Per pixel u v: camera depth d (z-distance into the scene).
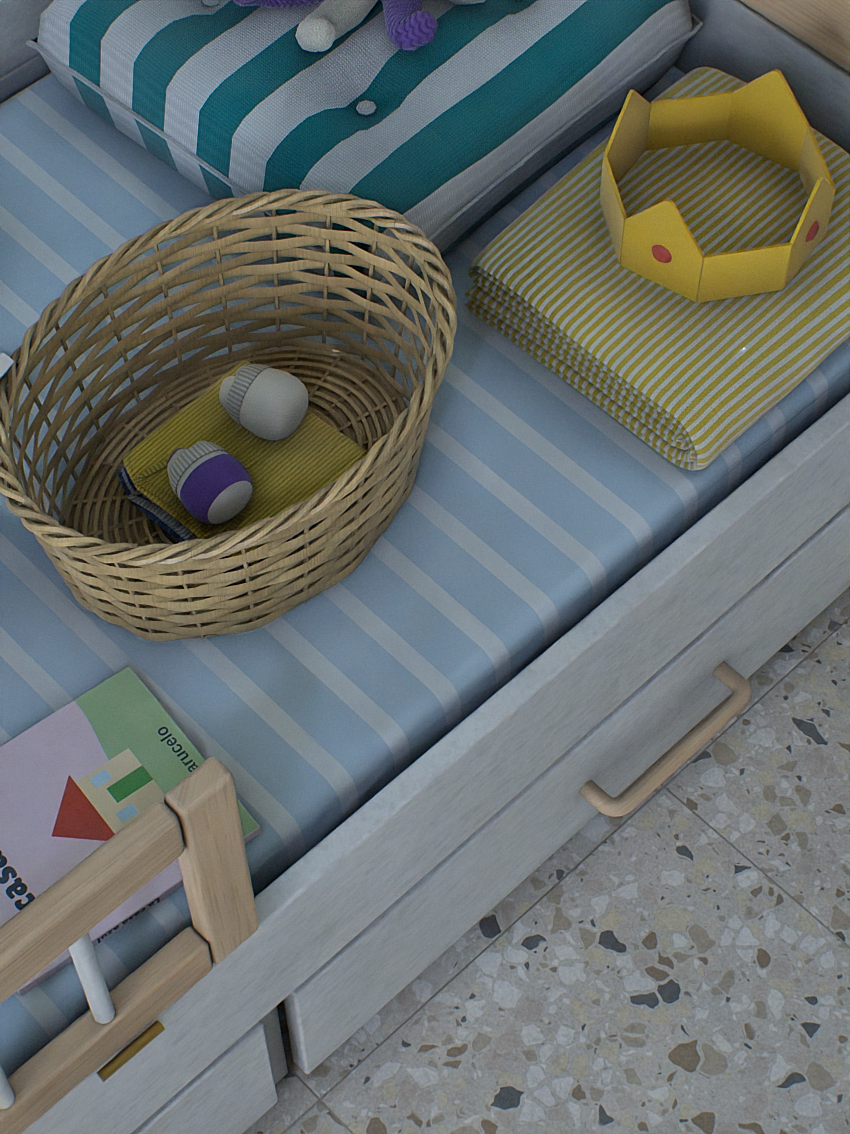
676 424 1.564
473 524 1.579
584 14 1.711
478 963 1.752
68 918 1.181
